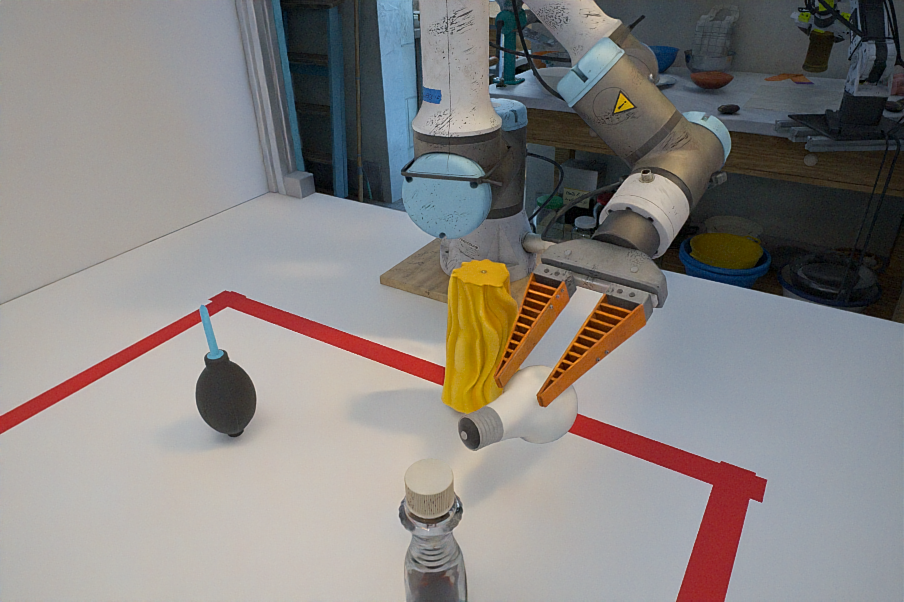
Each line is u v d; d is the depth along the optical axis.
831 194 2.346
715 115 1.749
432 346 0.675
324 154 3.462
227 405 0.518
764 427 0.552
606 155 2.756
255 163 1.073
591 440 0.542
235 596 0.419
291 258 0.874
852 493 0.484
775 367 0.628
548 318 0.484
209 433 0.562
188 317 0.739
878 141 1.423
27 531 0.470
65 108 0.787
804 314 0.714
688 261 2.124
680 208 0.507
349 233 0.945
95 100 0.816
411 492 0.322
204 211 1.007
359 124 3.287
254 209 1.042
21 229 0.778
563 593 0.416
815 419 0.559
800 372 0.620
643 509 0.476
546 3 0.601
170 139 0.923
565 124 2.040
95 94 0.815
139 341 0.696
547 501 0.485
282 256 0.880
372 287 0.794
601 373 0.626
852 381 0.605
